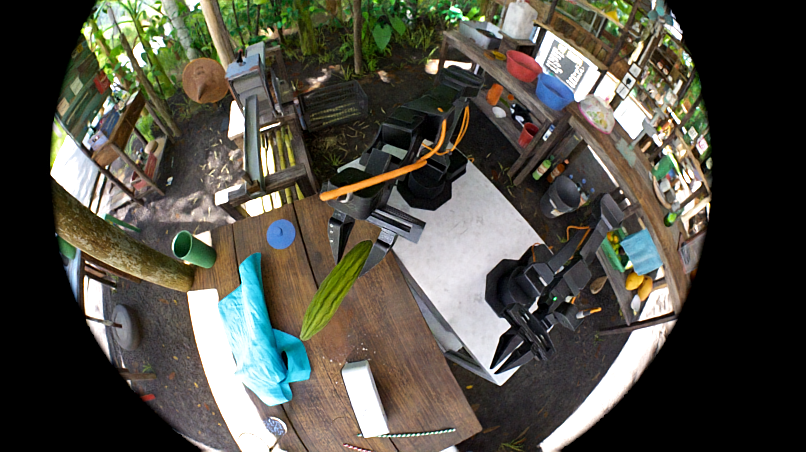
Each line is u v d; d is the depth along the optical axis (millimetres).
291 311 411
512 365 245
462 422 256
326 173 1700
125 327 646
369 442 233
